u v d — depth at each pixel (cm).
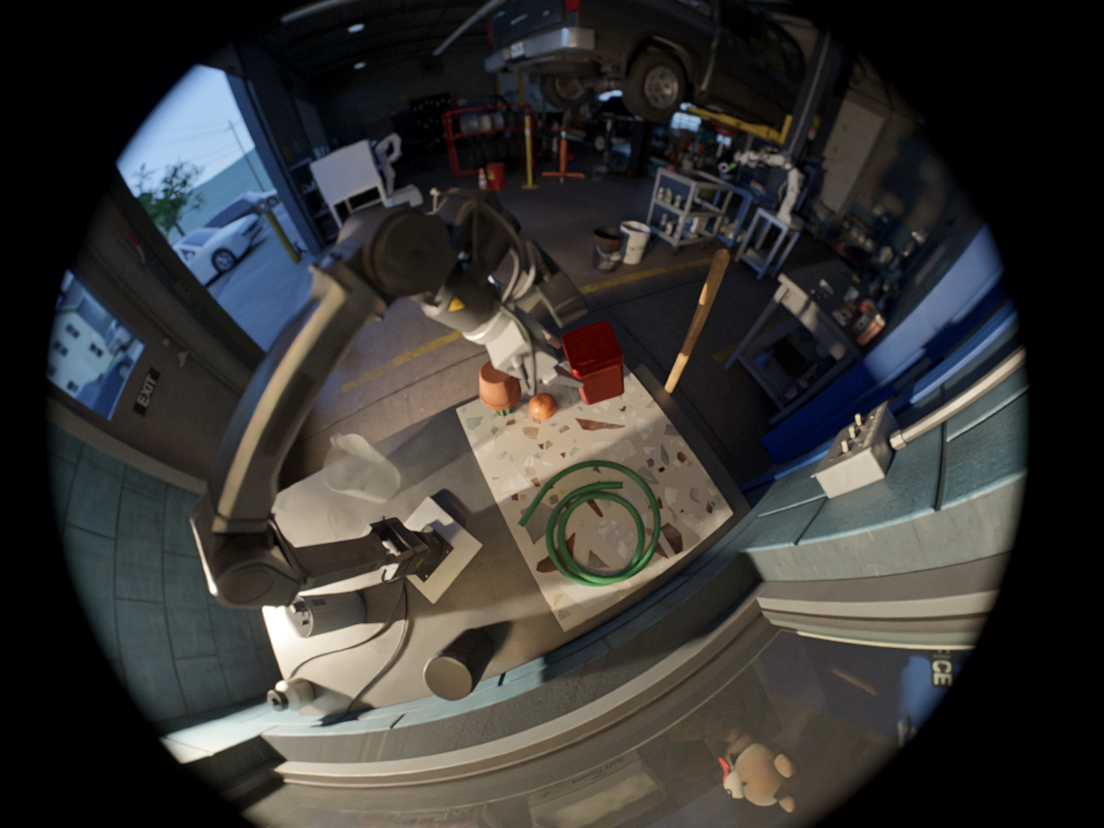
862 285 116.8
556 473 58.1
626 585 46.6
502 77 562.6
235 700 31.2
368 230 12.2
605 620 43.7
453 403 170.8
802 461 47.8
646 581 46.7
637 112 162.3
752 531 40.6
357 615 40.4
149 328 51.7
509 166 477.7
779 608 25.2
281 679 56.8
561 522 51.9
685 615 33.7
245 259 419.7
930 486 9.3
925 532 8.3
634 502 54.5
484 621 44.2
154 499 40.8
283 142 185.9
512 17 91.3
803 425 115.1
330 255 12.5
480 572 48.9
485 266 21.3
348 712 31.7
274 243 420.2
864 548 15.3
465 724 26.2
